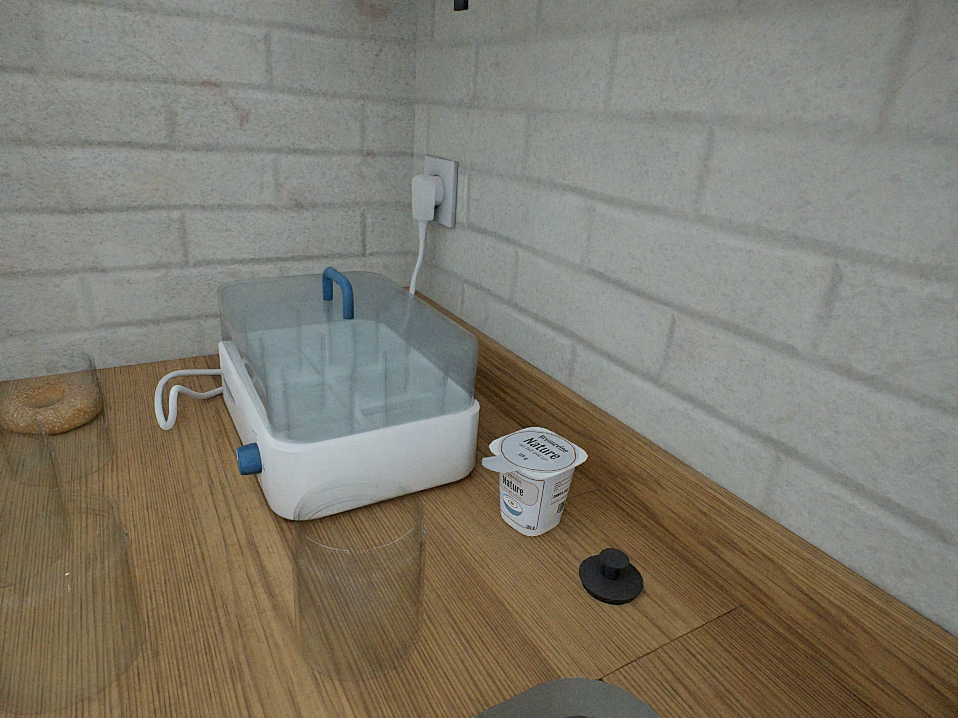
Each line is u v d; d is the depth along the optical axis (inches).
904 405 13.62
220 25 26.56
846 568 15.13
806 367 15.47
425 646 15.44
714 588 18.08
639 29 18.56
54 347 27.82
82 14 24.16
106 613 15.75
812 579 15.49
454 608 16.67
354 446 18.97
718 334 17.63
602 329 21.91
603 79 20.14
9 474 20.92
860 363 14.31
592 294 22.11
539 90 23.09
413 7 30.32
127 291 28.48
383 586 17.25
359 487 19.64
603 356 22.07
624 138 19.70
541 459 18.99
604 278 21.44
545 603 17.06
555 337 24.40
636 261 20.01
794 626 16.14
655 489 19.87
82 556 17.56
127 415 25.12
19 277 26.21
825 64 14.06
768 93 15.32
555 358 24.60
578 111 21.39
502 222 26.54
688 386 18.86
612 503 21.69
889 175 13.23
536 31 22.76
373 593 16.98
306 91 29.24
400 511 20.45
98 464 21.79
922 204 12.78
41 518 18.95
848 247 14.18
